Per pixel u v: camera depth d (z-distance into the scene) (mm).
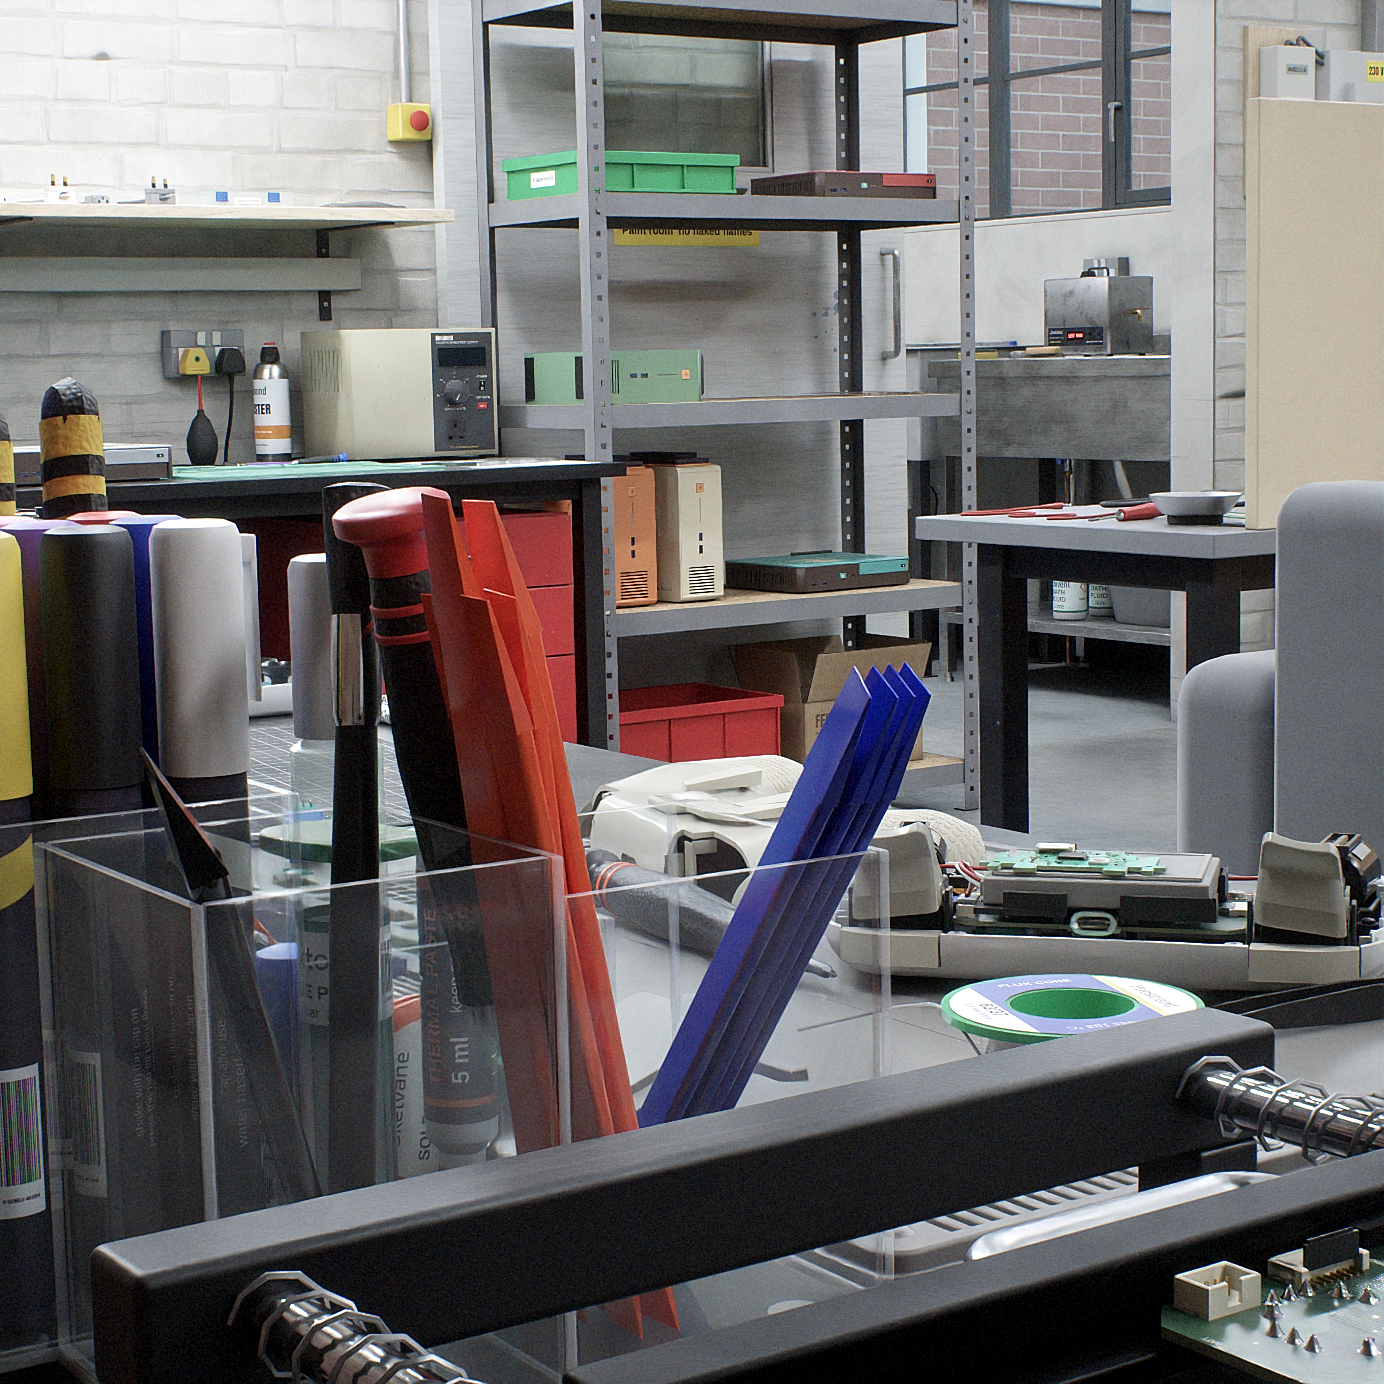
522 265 5221
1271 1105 390
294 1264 322
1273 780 2409
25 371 4740
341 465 4634
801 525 5665
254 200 4680
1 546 459
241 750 487
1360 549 2266
